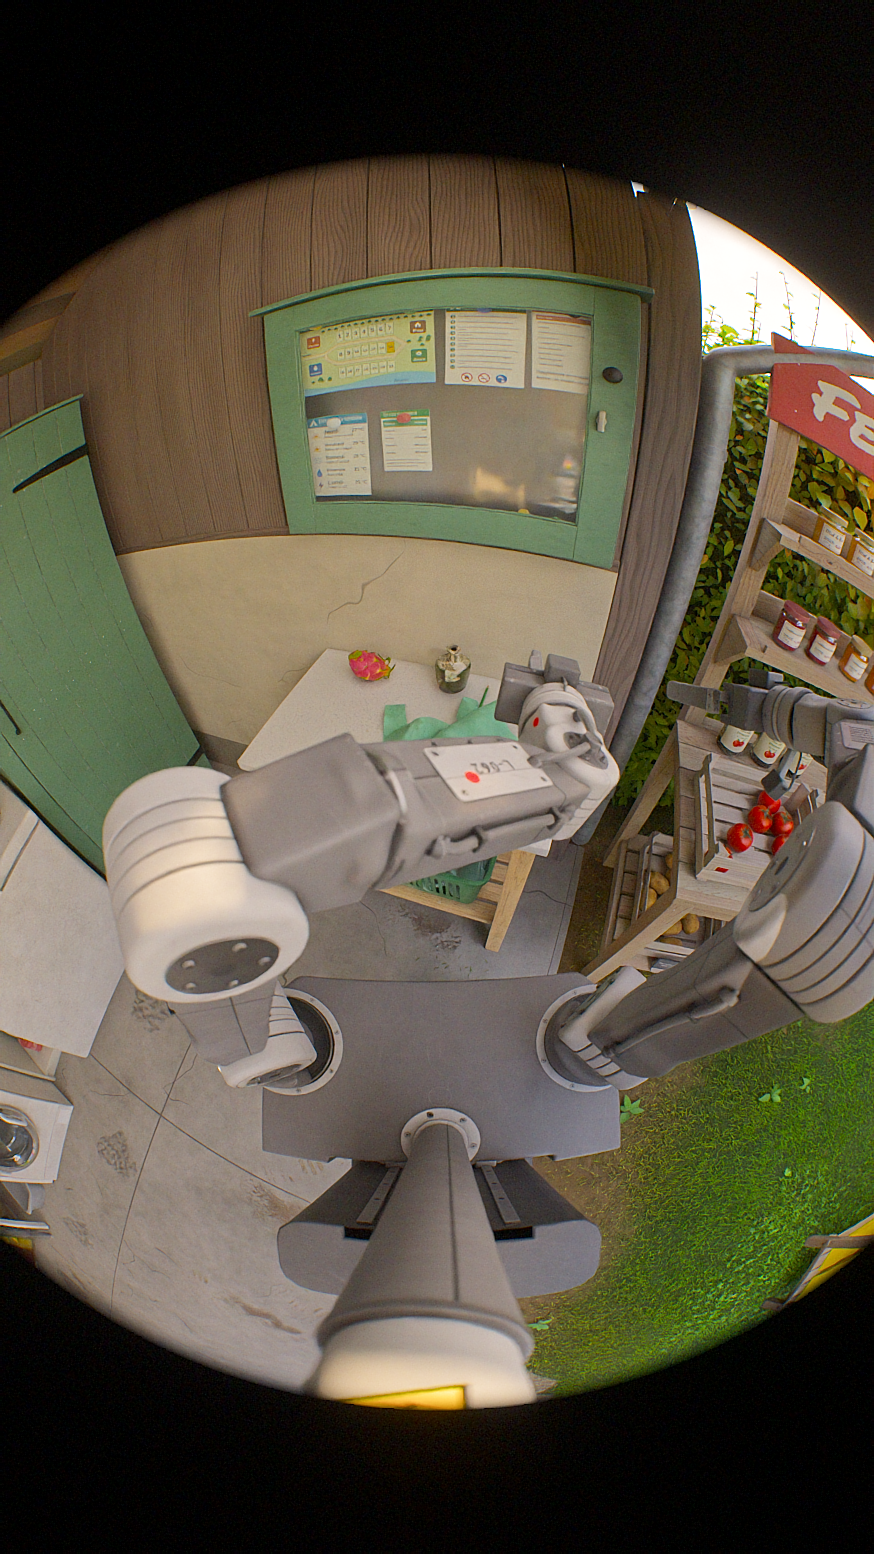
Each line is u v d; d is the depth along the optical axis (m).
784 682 0.363
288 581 1.091
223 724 1.784
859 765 0.156
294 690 1.129
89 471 0.730
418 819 0.195
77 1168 0.686
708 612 1.042
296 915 0.168
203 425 0.710
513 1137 0.375
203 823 0.161
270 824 0.170
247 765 0.975
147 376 0.548
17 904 0.828
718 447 0.498
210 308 0.386
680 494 0.607
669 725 1.546
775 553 0.573
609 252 0.196
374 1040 0.458
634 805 1.448
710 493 0.586
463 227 0.209
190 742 1.724
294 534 0.960
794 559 0.855
